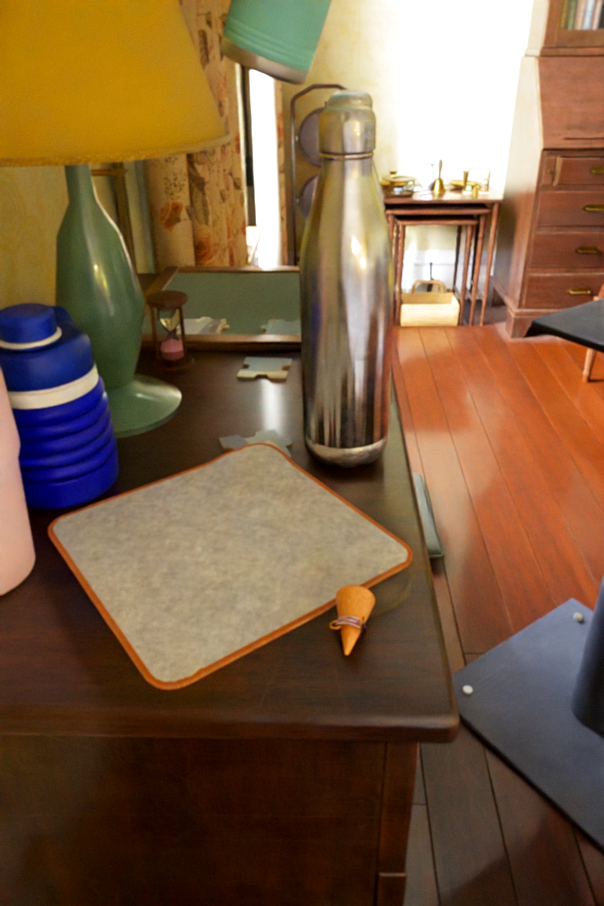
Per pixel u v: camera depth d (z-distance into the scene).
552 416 2.398
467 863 1.096
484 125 3.116
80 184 0.633
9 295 0.837
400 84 3.044
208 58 1.190
